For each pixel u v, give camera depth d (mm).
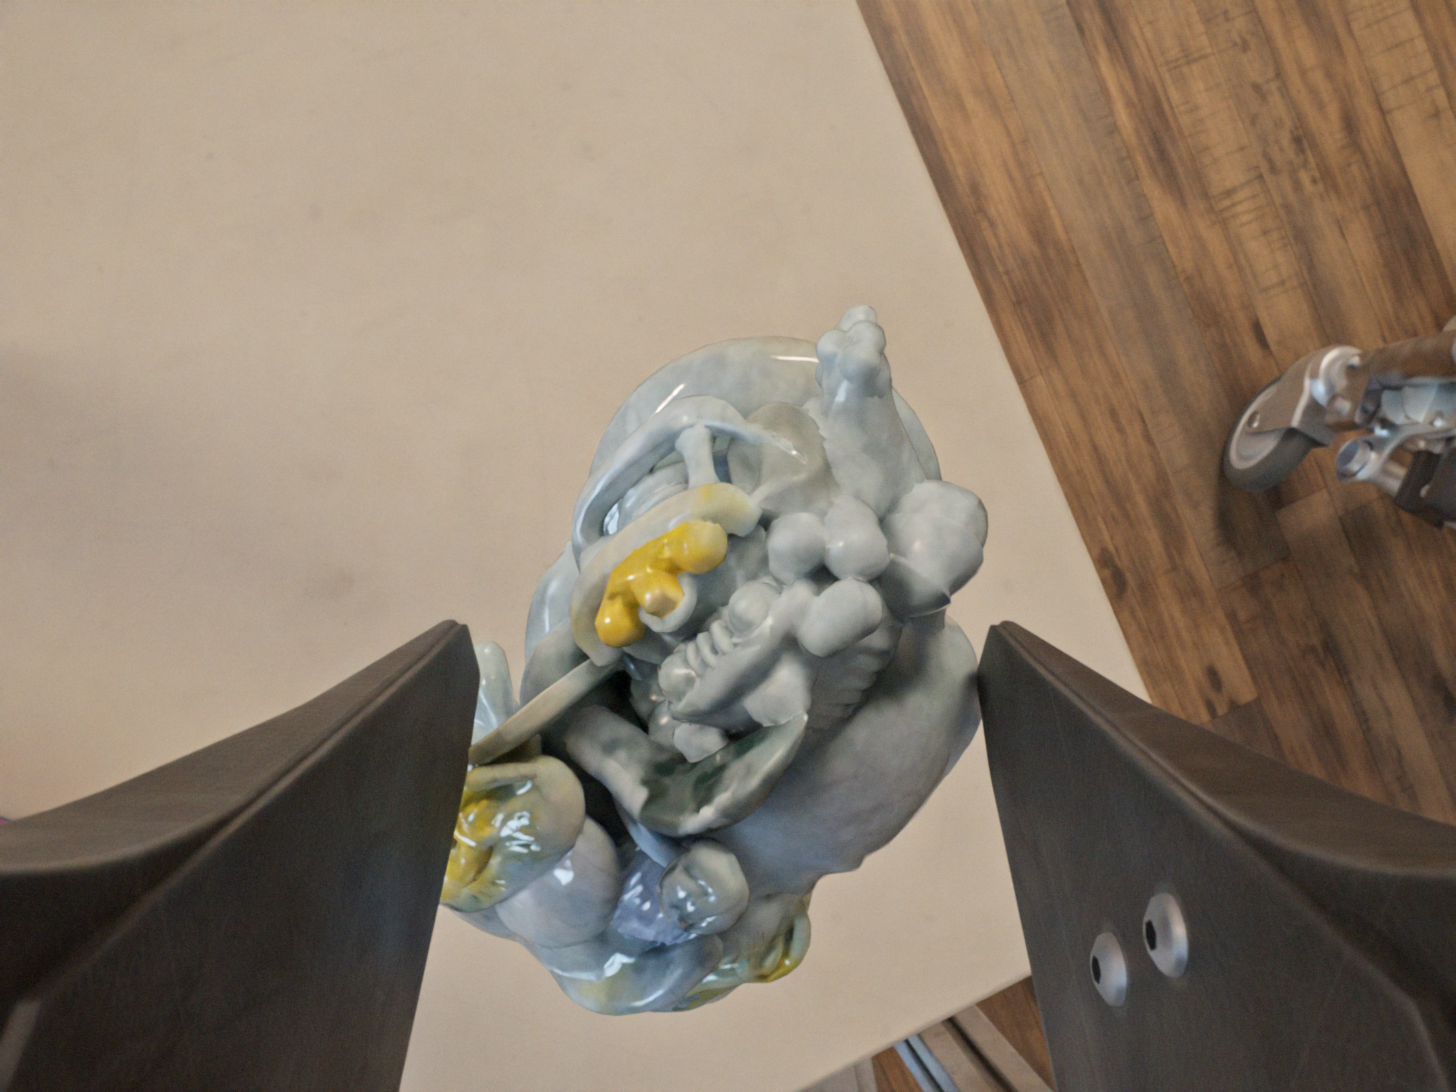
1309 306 1294
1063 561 320
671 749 146
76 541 287
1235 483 1230
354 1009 111
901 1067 1253
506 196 298
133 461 288
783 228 308
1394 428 1090
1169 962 92
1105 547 1270
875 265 311
